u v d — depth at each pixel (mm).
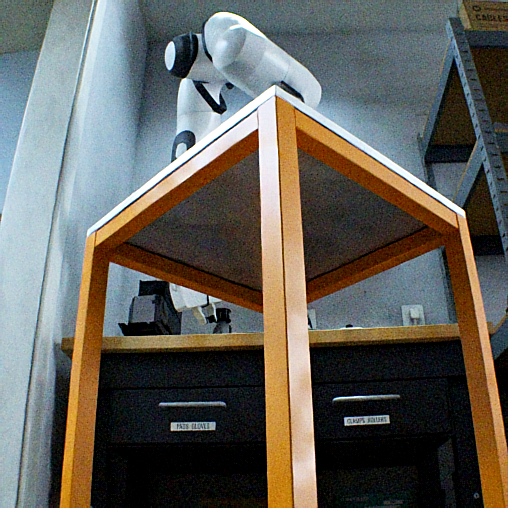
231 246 1082
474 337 897
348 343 1389
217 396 1358
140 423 1336
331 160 810
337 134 812
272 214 670
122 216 961
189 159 854
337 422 1319
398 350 1392
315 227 1030
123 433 1326
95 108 1824
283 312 608
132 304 1540
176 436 1319
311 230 1038
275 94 741
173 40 1398
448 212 974
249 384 1371
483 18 1847
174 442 1313
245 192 932
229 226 1021
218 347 1393
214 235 1046
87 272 995
